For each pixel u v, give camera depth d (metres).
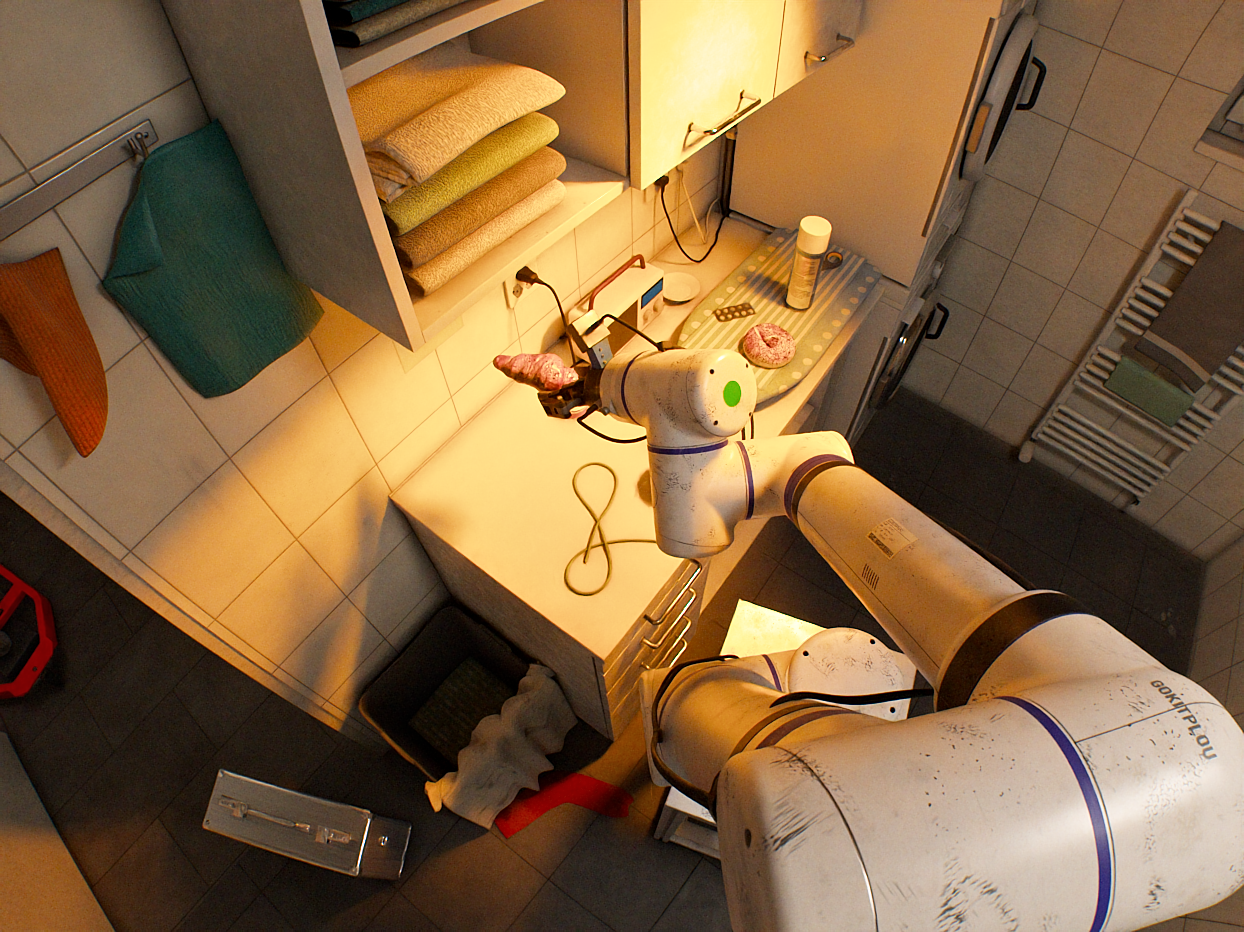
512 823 1.706
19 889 1.315
